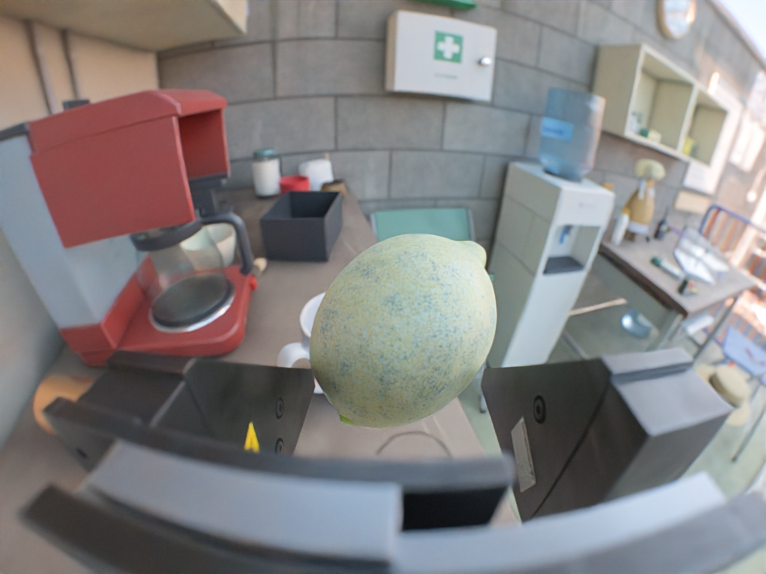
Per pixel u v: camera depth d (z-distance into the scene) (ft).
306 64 2.630
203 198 2.165
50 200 0.620
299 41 2.455
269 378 0.295
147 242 0.952
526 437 0.270
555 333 4.514
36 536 0.455
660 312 3.071
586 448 0.169
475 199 4.123
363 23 2.479
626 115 2.962
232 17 1.609
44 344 1.023
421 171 3.707
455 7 2.479
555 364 0.227
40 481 0.588
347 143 3.285
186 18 1.367
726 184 5.476
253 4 2.076
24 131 0.478
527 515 0.238
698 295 2.793
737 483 2.642
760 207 5.609
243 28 2.005
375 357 0.343
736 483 2.648
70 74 1.058
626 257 3.457
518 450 0.286
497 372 0.382
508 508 0.756
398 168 3.616
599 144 3.976
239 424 0.225
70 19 0.819
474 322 0.364
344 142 3.269
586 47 2.959
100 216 0.721
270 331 1.357
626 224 3.618
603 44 2.857
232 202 2.807
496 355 4.763
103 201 0.700
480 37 2.472
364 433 0.978
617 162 4.257
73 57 1.004
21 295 0.894
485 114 3.404
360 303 0.362
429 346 0.345
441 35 2.409
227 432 0.204
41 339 1.006
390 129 3.299
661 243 4.136
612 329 5.921
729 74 3.406
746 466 2.813
